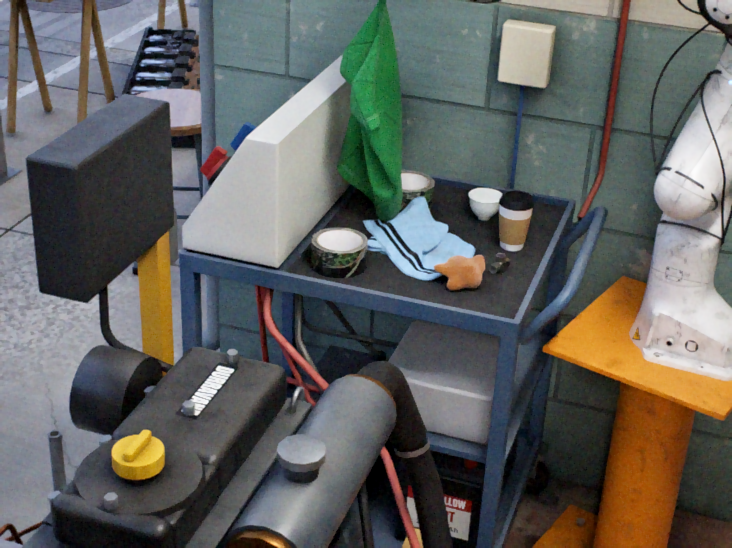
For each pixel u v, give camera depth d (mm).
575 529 2701
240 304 2954
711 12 1800
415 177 2473
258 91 2672
